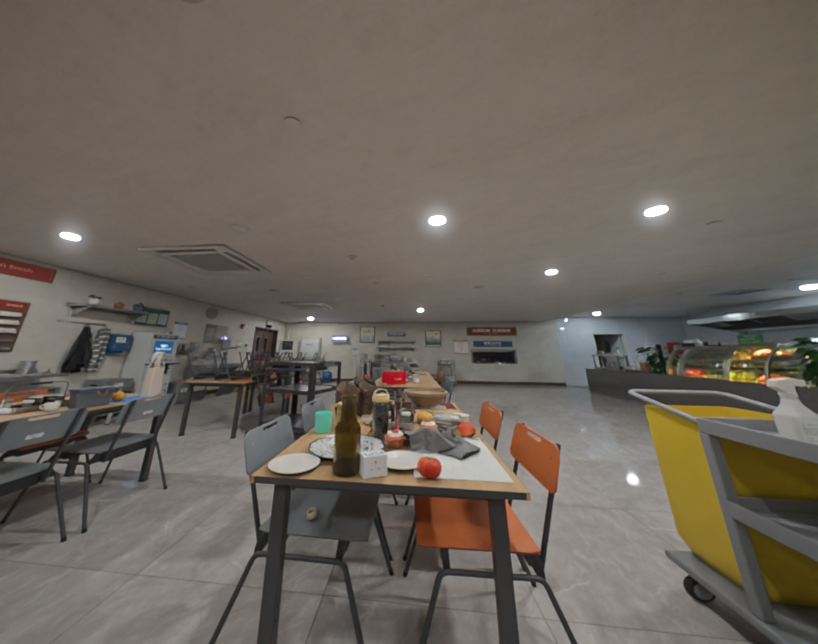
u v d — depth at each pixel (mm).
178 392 4808
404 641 881
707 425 971
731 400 3950
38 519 1499
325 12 858
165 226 2339
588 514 1592
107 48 965
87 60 1006
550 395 6227
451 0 826
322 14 863
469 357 8728
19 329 3100
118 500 1696
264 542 891
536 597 1045
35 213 2136
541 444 979
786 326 5844
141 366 4188
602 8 842
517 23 882
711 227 2268
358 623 765
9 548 1278
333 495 1117
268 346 8799
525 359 8529
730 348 4362
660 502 1729
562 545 1331
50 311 3384
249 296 5255
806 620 834
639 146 1396
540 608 1000
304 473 785
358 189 1785
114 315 4112
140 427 3321
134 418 1697
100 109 1210
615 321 8564
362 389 1488
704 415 1270
